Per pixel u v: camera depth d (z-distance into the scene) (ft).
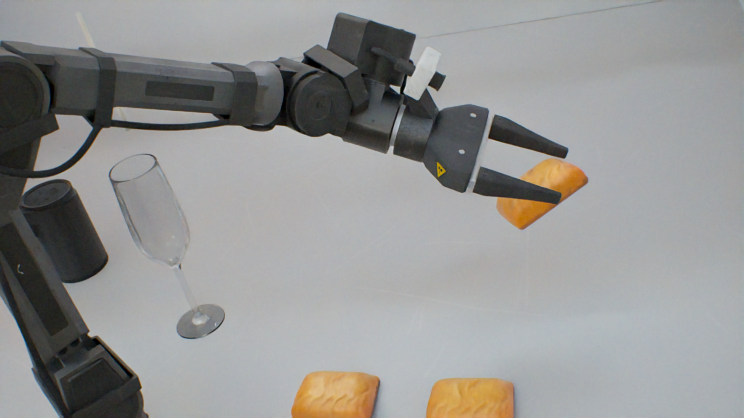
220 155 4.686
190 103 2.542
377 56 2.892
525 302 3.295
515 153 4.082
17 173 2.210
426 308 3.391
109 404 2.602
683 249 3.329
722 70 4.242
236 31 5.384
